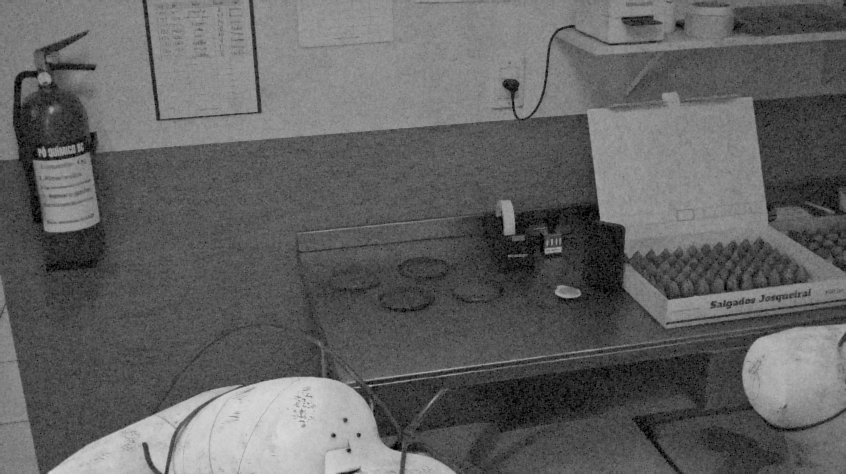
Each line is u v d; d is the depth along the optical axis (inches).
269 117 84.97
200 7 80.09
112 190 84.08
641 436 95.75
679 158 85.35
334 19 83.09
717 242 86.14
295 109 85.26
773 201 98.97
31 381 88.73
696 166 85.64
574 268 84.52
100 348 89.14
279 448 27.23
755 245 84.13
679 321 73.57
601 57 90.24
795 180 100.32
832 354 40.48
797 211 96.63
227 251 88.59
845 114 98.81
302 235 88.26
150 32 79.88
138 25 79.61
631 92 92.27
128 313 88.54
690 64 92.65
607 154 83.97
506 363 69.53
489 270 84.42
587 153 93.54
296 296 91.86
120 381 90.81
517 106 89.74
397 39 85.11
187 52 81.16
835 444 41.21
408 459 27.92
